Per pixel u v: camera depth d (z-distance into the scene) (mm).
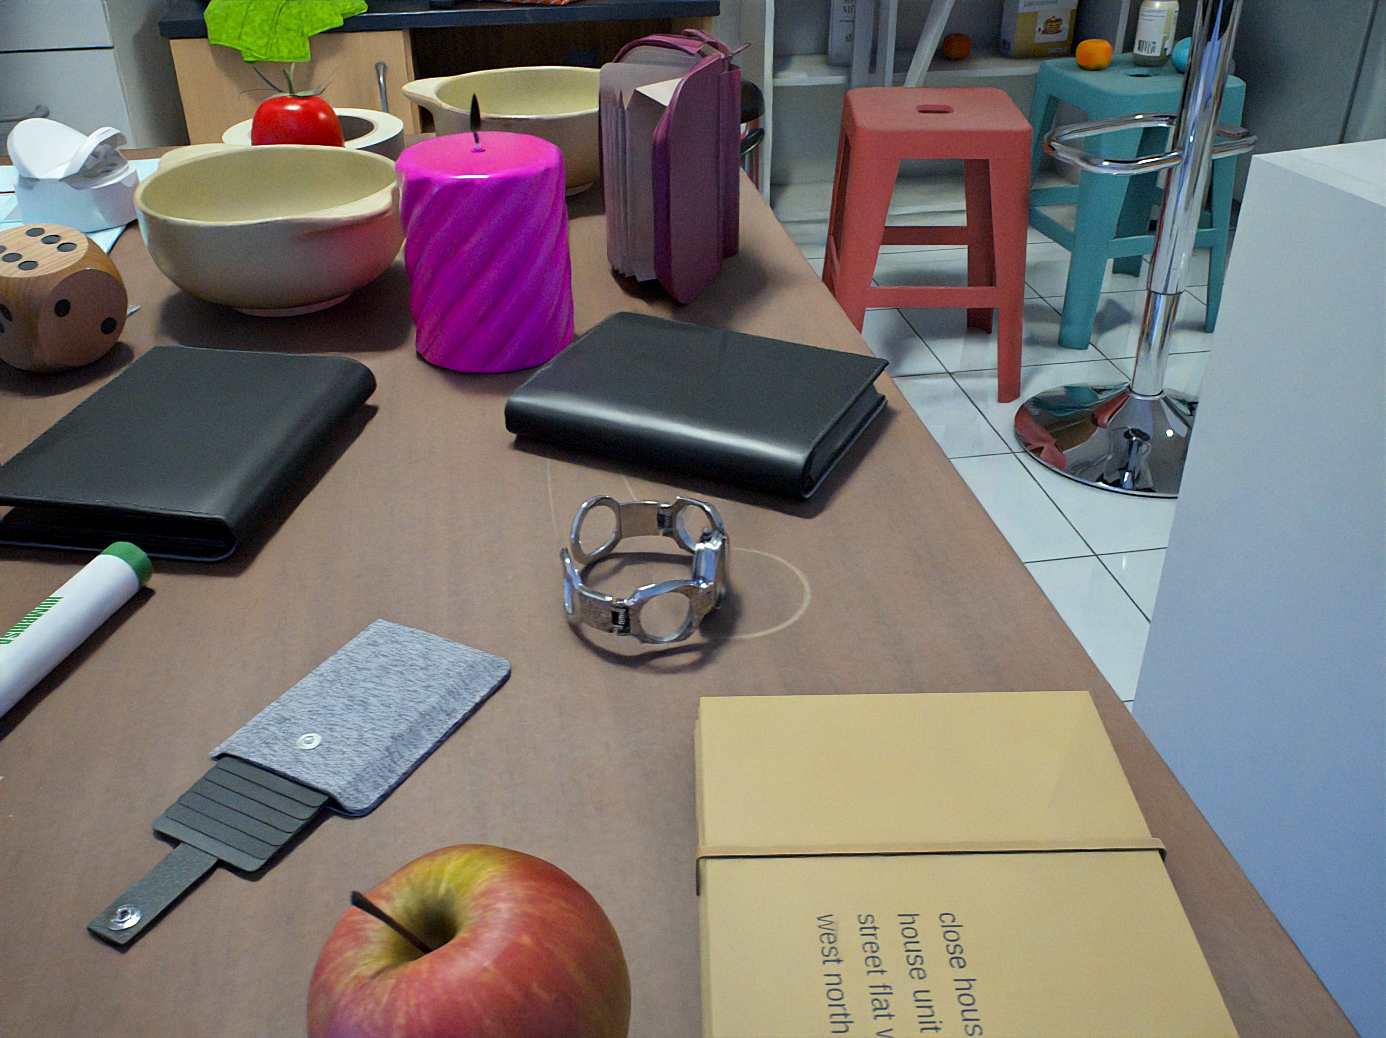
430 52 2700
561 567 447
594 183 819
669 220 603
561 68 840
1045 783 337
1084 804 330
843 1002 279
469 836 340
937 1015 277
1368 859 787
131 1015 293
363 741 362
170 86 2516
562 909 243
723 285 670
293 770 352
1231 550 851
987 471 1995
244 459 470
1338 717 789
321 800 345
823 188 2962
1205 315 2430
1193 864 330
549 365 539
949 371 2302
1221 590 868
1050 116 2456
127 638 414
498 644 410
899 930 296
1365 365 720
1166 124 2011
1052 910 301
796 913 300
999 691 389
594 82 835
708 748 349
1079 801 331
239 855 331
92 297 574
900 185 2978
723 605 428
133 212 751
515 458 514
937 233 2362
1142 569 1764
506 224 547
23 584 440
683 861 332
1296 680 817
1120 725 376
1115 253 2308
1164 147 2507
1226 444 837
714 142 639
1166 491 1920
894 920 298
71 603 403
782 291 663
